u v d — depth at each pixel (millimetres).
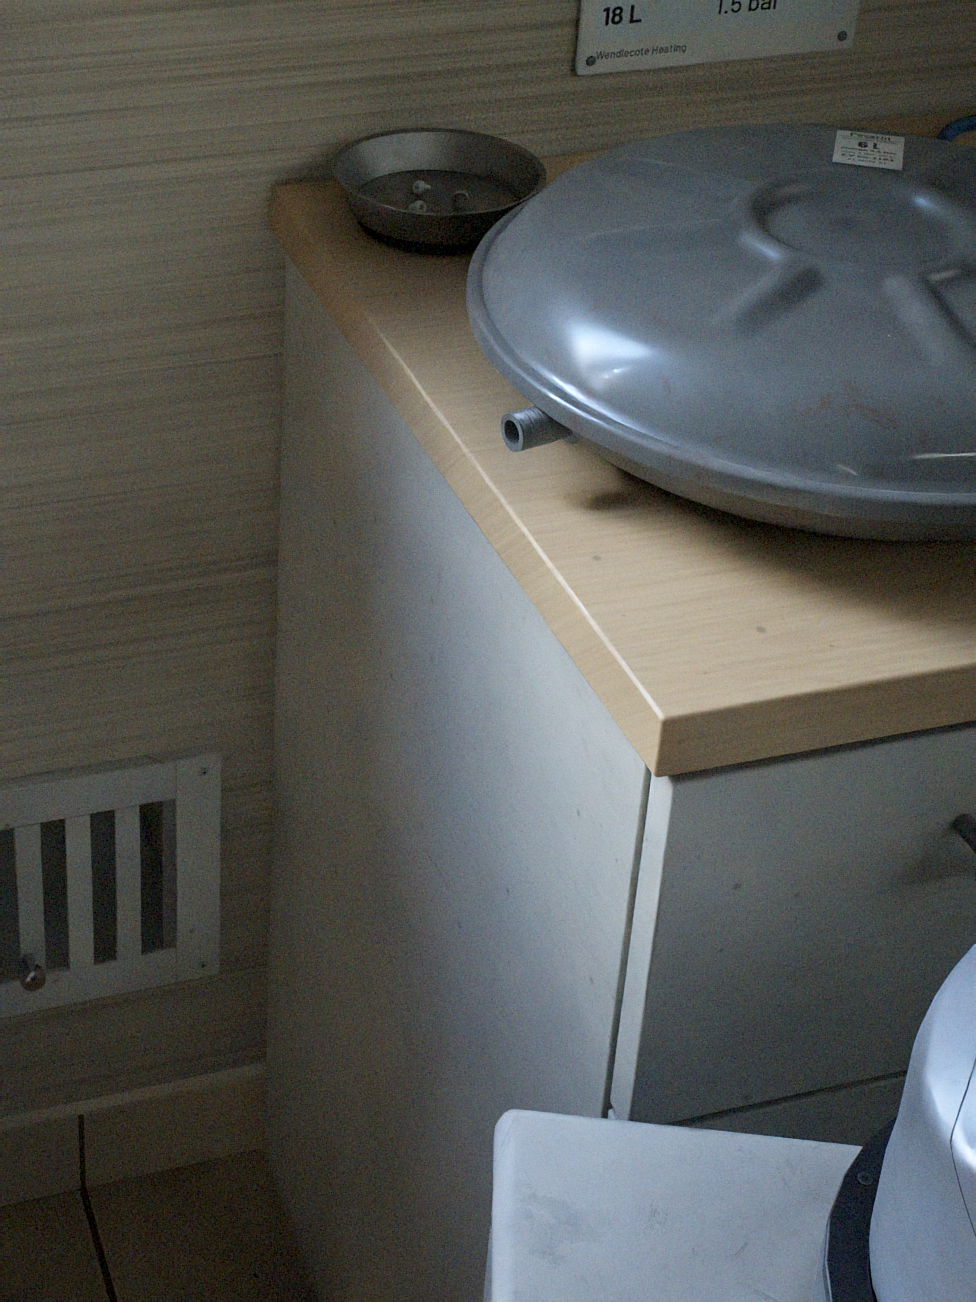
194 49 1146
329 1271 1408
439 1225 1158
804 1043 896
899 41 1268
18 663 1304
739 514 869
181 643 1331
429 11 1174
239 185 1192
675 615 838
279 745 1360
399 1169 1219
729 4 1220
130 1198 1523
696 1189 775
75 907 1393
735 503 858
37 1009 1426
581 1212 766
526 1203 769
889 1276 656
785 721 800
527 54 1203
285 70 1166
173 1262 1477
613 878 866
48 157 1152
